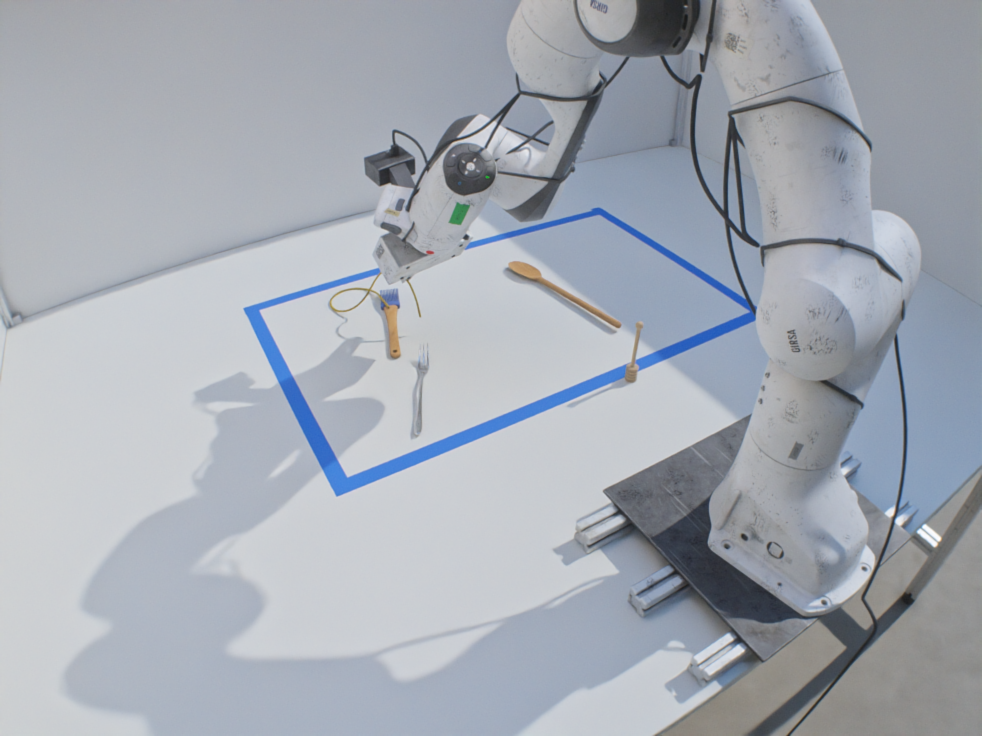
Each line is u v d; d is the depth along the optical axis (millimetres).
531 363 1099
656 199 1615
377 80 1394
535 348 1131
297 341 1153
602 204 1587
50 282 1238
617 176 1730
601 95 759
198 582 760
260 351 1131
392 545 814
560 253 1392
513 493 881
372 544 815
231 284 1313
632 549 806
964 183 1200
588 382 1060
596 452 939
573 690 661
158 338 1168
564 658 692
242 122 1292
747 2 488
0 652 649
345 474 907
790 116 505
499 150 877
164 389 1051
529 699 654
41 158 1097
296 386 1056
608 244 1424
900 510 802
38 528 808
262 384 1061
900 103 1269
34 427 972
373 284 1180
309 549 807
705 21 521
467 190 815
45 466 903
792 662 1509
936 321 1203
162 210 1301
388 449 946
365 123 1438
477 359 1109
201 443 952
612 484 891
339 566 788
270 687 657
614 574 778
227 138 1294
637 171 1761
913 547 1759
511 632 719
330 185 1480
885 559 729
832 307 493
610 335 1160
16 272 1182
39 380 1071
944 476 877
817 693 1433
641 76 1746
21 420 985
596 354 1118
